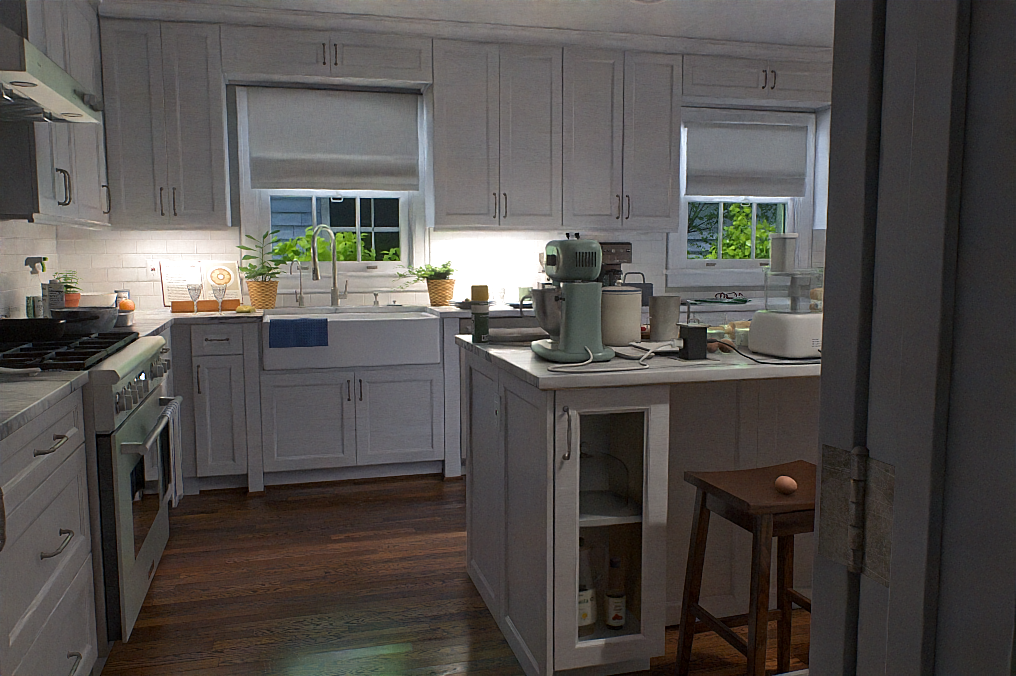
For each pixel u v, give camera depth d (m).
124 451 2.340
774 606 2.832
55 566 1.956
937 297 0.520
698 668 2.452
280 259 4.568
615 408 2.189
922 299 0.532
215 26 4.191
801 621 2.760
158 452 3.004
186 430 4.103
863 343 0.611
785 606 2.342
